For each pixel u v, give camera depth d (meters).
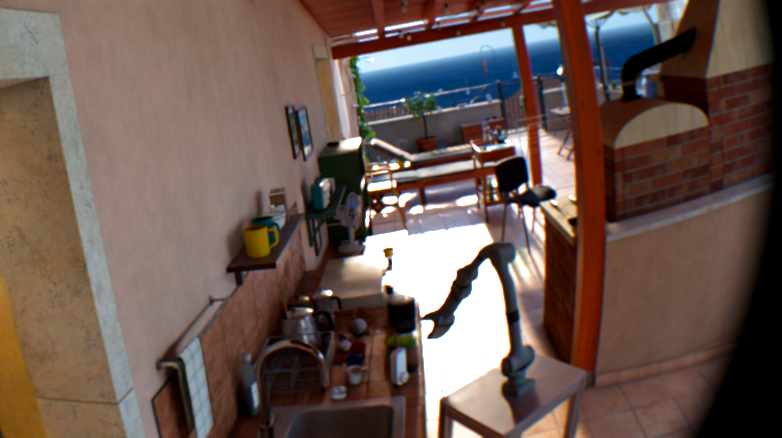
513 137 10.242
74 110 1.179
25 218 1.168
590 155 2.259
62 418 1.193
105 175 1.270
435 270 4.889
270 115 2.925
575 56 2.257
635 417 1.797
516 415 1.294
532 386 1.394
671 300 2.026
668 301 2.036
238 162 2.241
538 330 3.125
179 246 1.580
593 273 2.271
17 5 1.064
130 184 1.372
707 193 2.023
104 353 1.130
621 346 2.176
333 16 5.825
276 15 3.632
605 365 2.219
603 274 2.245
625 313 2.170
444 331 1.825
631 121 2.258
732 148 1.919
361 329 2.178
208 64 2.088
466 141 10.020
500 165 4.954
